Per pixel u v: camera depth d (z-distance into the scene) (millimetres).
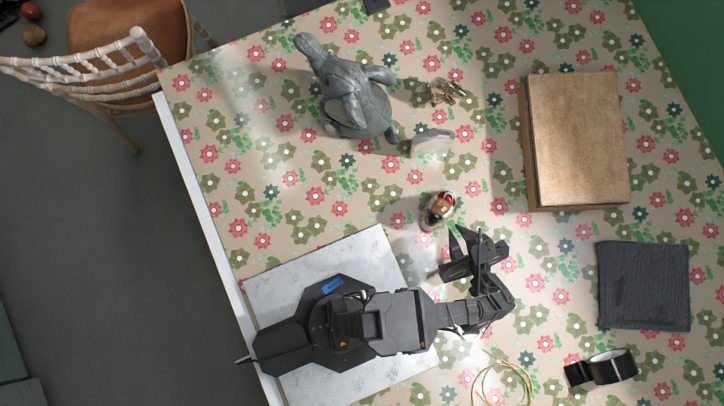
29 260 2239
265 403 2149
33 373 2167
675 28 1341
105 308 2208
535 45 1434
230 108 1405
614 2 1454
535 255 1345
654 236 1353
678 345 1311
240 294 1332
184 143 1390
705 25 1248
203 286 2222
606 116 1294
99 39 1855
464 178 1376
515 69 1423
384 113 1310
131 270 2233
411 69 1423
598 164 1275
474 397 1291
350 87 1198
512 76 1420
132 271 2232
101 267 2234
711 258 1344
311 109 1405
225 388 2158
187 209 2274
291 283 1319
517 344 1310
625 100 1410
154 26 1864
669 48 1388
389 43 1434
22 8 2342
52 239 2253
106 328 2195
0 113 2339
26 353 2179
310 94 1411
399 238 1351
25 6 2337
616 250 1325
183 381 2162
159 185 2290
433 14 1447
